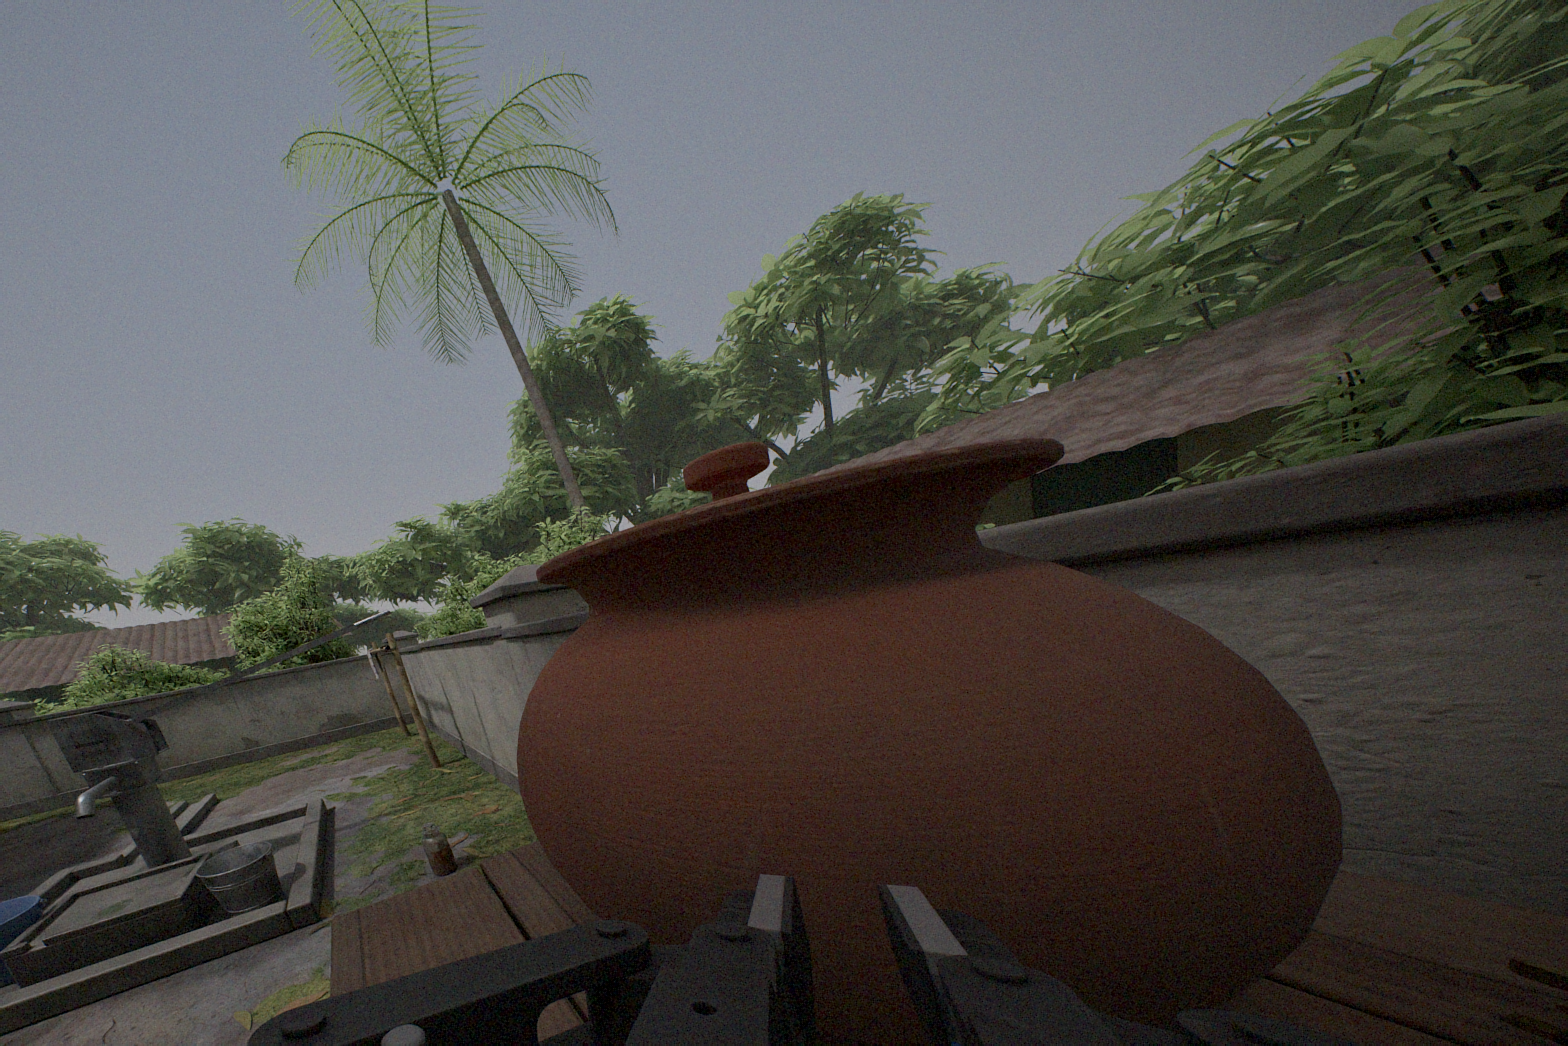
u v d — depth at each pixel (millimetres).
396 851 1903
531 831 1845
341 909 1538
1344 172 5925
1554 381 877
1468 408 984
